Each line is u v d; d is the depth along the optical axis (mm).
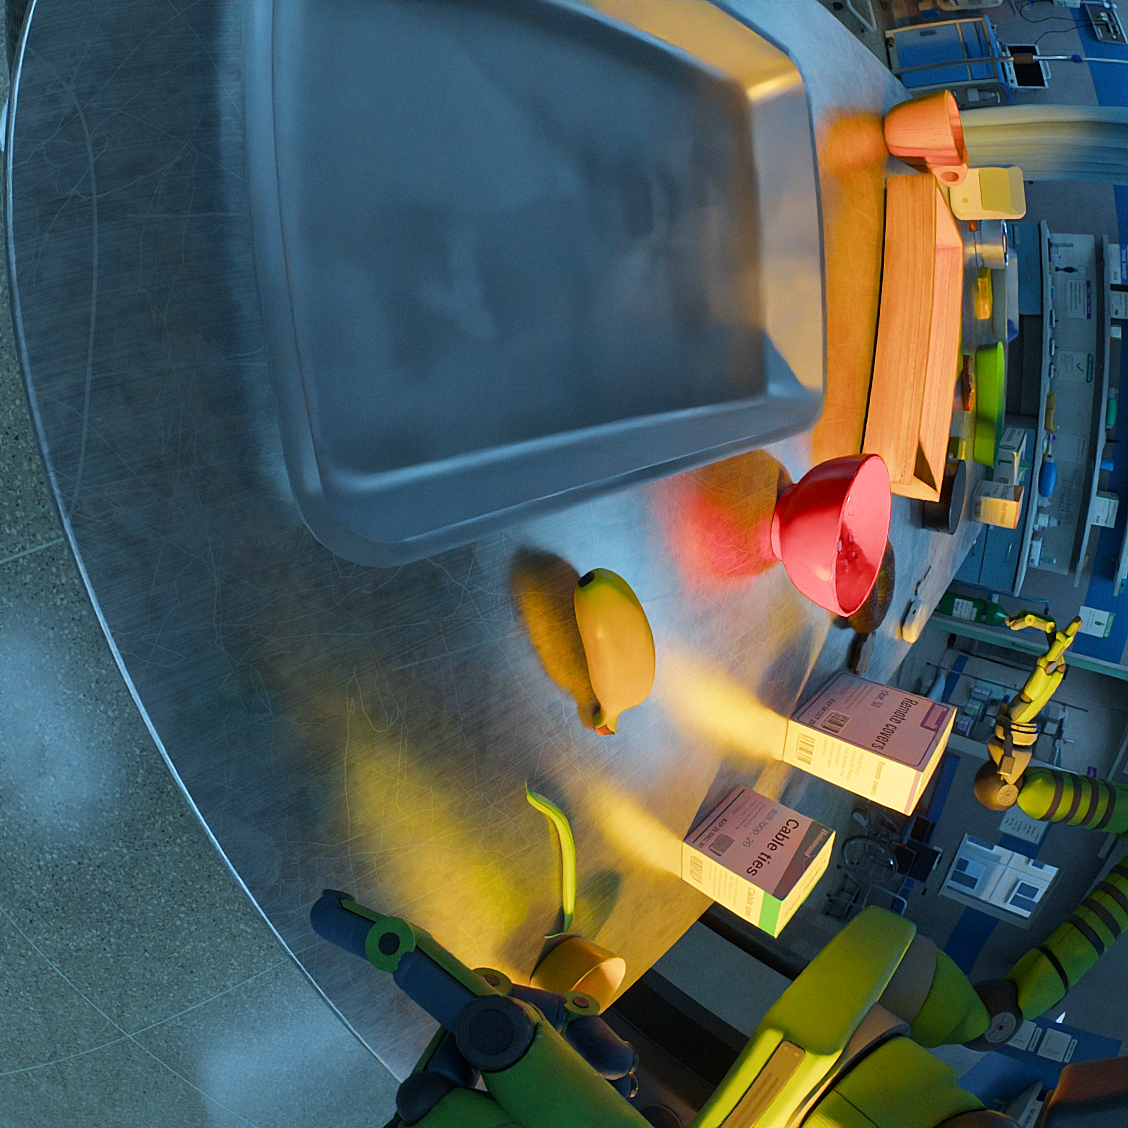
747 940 1402
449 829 237
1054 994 476
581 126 208
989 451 915
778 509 379
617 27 205
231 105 125
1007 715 644
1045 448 2809
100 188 109
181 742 154
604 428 249
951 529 696
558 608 257
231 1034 1005
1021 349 3102
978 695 4972
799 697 493
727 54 239
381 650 199
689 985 1275
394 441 185
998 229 800
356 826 204
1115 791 556
